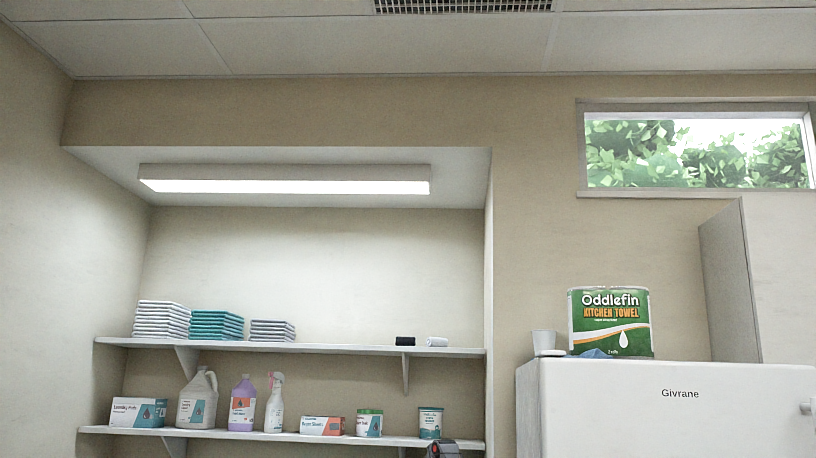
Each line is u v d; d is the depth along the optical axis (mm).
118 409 2548
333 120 2280
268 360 2786
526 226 2102
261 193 2812
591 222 2088
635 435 1283
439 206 2906
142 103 2368
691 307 1979
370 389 2712
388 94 2294
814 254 1674
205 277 2926
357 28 2025
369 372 2734
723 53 2090
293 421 2699
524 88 2256
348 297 2842
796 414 1270
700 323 1962
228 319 2651
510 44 2083
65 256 2387
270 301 2866
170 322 2601
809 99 2179
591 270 2040
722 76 2207
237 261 2937
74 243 2442
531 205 2122
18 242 2132
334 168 2411
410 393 2694
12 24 2064
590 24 1957
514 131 2209
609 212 2093
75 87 2414
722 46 2050
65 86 2375
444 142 2218
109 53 2233
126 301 2828
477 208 2915
